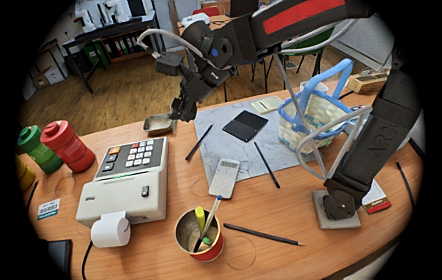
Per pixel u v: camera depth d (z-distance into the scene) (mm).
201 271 335
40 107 2535
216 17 2030
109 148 555
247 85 2259
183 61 2981
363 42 2309
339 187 287
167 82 2513
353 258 316
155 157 496
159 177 420
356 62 2530
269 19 209
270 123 602
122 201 380
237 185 459
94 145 613
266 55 276
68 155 477
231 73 334
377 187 406
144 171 459
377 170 234
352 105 637
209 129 603
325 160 485
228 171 476
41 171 549
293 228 374
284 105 477
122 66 3163
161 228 400
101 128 1941
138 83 2593
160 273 336
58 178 523
